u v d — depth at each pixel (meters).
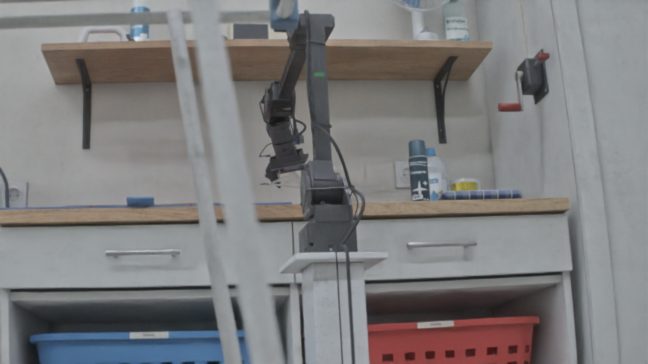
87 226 1.936
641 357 2.007
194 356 1.970
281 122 2.381
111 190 2.567
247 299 0.463
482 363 2.053
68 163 2.570
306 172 1.807
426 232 2.028
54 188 2.547
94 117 2.612
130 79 2.623
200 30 0.495
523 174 2.458
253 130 2.663
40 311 2.136
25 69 2.621
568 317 2.043
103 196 2.560
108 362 1.943
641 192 2.108
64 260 1.911
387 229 2.019
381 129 2.714
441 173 2.501
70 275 1.905
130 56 2.452
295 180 2.430
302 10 2.777
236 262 0.469
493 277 2.174
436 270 2.010
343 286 1.702
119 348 1.949
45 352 1.958
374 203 2.009
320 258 1.667
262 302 0.462
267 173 2.428
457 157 2.722
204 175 0.910
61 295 1.924
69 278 1.903
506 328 2.074
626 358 2.002
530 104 2.390
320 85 1.864
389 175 2.682
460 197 2.143
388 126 2.719
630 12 2.229
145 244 1.943
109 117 2.618
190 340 1.972
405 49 2.515
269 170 2.434
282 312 2.177
